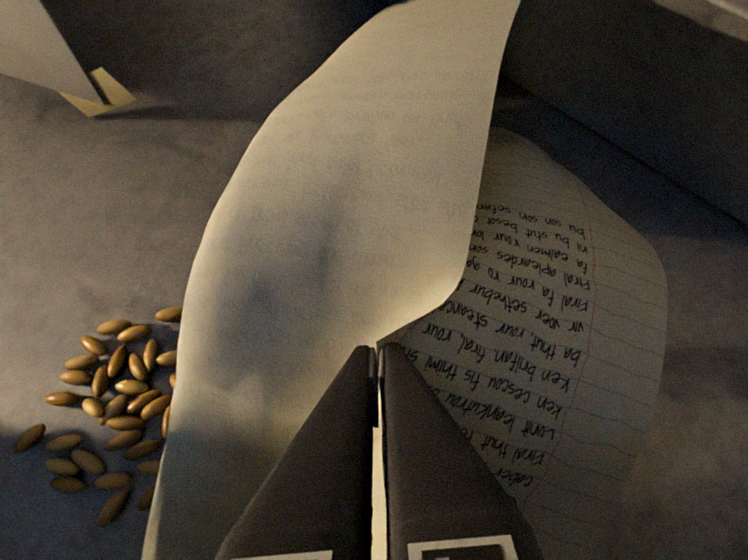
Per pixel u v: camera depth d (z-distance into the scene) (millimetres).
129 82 299
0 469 218
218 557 78
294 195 164
